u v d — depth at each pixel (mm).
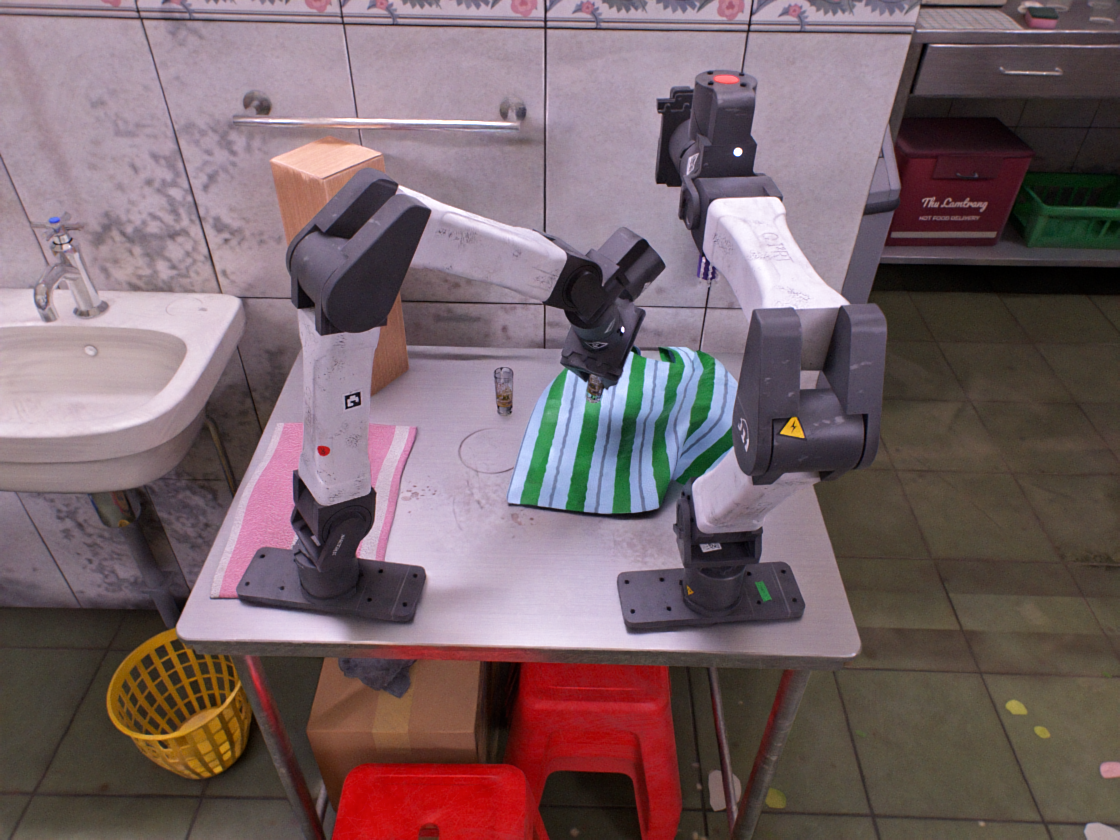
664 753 1272
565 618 913
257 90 1088
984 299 2826
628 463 1069
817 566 973
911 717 1639
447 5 1015
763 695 1670
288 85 1084
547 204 1181
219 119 1115
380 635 893
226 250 1241
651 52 1047
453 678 1205
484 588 943
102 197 1192
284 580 929
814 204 1173
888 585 1887
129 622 1788
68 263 1173
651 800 1326
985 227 2708
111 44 1058
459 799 1061
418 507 1038
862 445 599
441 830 1033
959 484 2140
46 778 1529
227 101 1100
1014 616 1827
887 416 2345
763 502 716
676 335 1321
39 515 1625
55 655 1725
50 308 1128
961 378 2485
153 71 1077
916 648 1760
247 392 1415
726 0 1004
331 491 815
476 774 1086
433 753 1178
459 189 1170
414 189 1172
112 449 1057
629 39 1038
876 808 1501
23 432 1033
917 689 1686
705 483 812
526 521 1022
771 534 1010
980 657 1746
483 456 1111
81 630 1772
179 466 1531
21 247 1247
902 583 1892
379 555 971
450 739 1154
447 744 1162
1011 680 1705
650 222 1196
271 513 1022
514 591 940
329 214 722
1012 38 2246
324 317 702
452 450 1120
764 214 704
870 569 1922
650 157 1134
